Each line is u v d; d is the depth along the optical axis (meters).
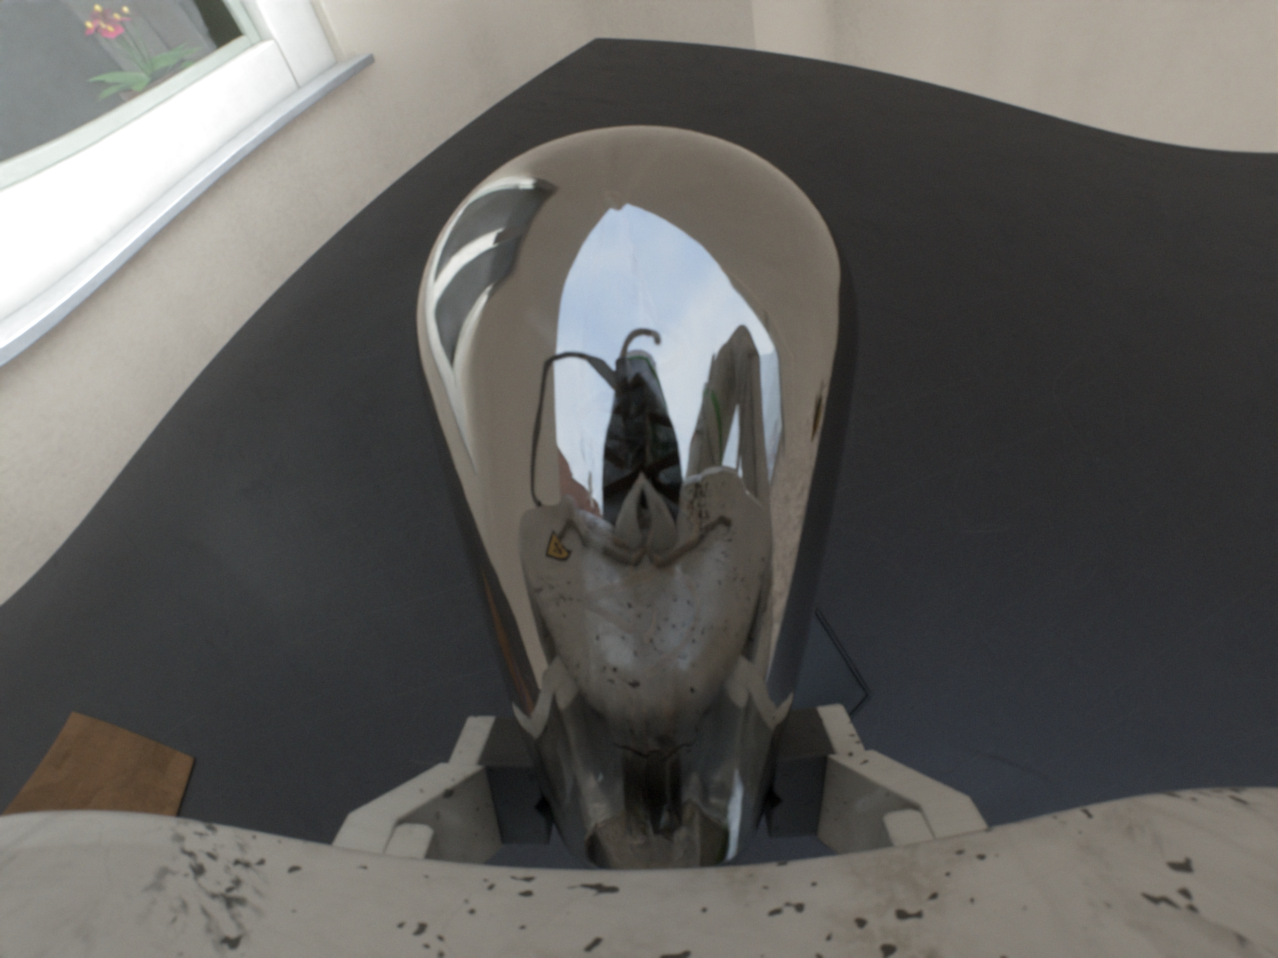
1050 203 0.621
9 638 0.528
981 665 0.387
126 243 0.579
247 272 0.780
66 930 0.051
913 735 0.372
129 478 0.625
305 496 0.556
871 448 0.489
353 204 0.891
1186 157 0.643
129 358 0.663
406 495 0.536
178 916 0.052
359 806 0.398
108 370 0.641
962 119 0.736
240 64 0.645
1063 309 0.534
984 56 1.173
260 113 0.701
